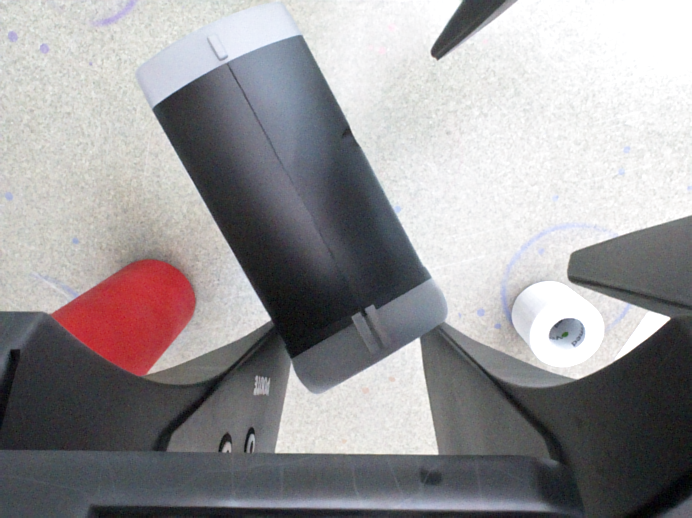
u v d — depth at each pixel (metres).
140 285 0.258
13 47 0.264
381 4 0.255
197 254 0.299
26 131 0.278
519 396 0.069
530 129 0.273
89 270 0.303
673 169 0.278
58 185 0.287
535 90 0.267
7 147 0.281
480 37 0.259
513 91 0.267
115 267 0.302
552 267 0.297
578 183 0.282
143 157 0.281
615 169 0.279
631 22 0.256
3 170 0.285
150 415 0.056
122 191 0.287
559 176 0.281
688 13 0.254
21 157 0.282
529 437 0.064
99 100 0.272
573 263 0.118
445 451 0.118
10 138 0.279
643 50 0.260
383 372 0.321
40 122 0.276
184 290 0.290
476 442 0.090
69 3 0.257
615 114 0.270
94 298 0.231
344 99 0.270
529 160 0.278
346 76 0.266
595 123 0.271
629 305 0.304
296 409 0.331
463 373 0.097
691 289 0.086
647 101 0.267
